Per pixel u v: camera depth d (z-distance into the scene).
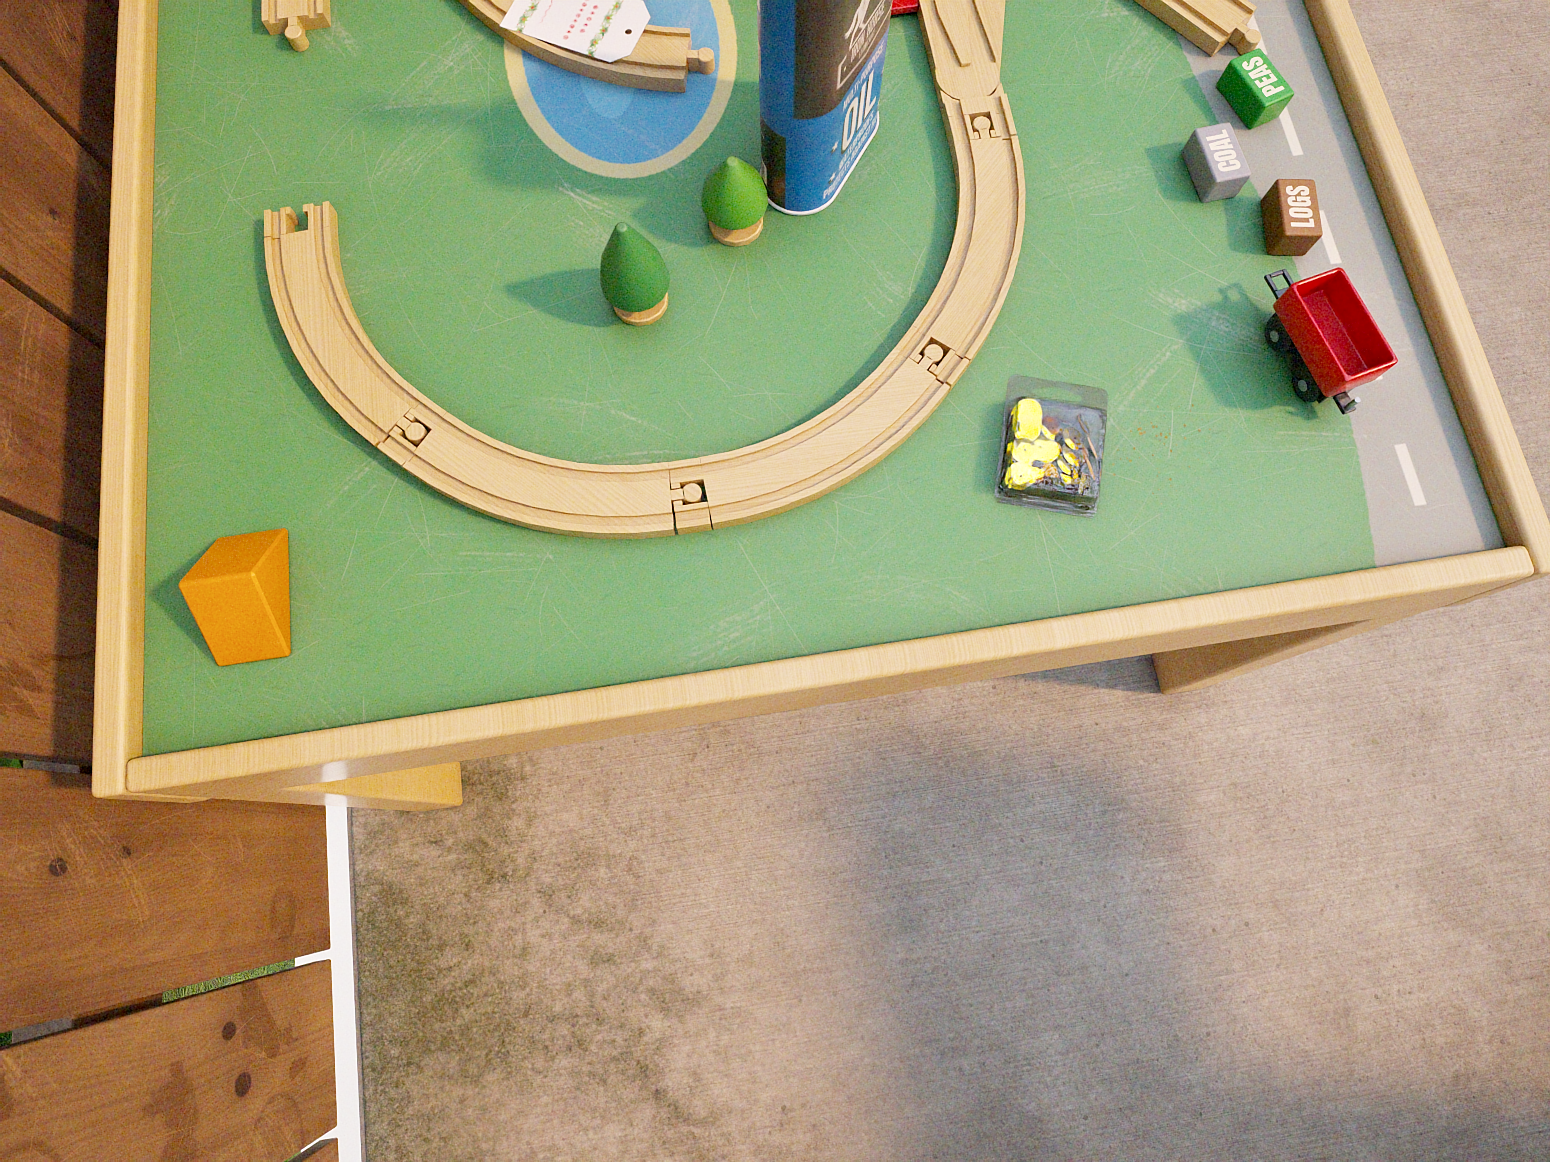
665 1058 0.881
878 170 0.602
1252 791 0.942
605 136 0.610
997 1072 0.877
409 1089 0.875
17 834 0.528
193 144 0.609
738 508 0.535
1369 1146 0.860
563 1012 0.891
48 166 0.637
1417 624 0.985
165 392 0.564
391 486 0.548
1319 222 0.567
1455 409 0.559
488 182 0.601
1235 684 0.969
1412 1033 0.884
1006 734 0.957
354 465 0.552
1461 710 0.962
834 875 0.923
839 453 0.540
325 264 0.576
